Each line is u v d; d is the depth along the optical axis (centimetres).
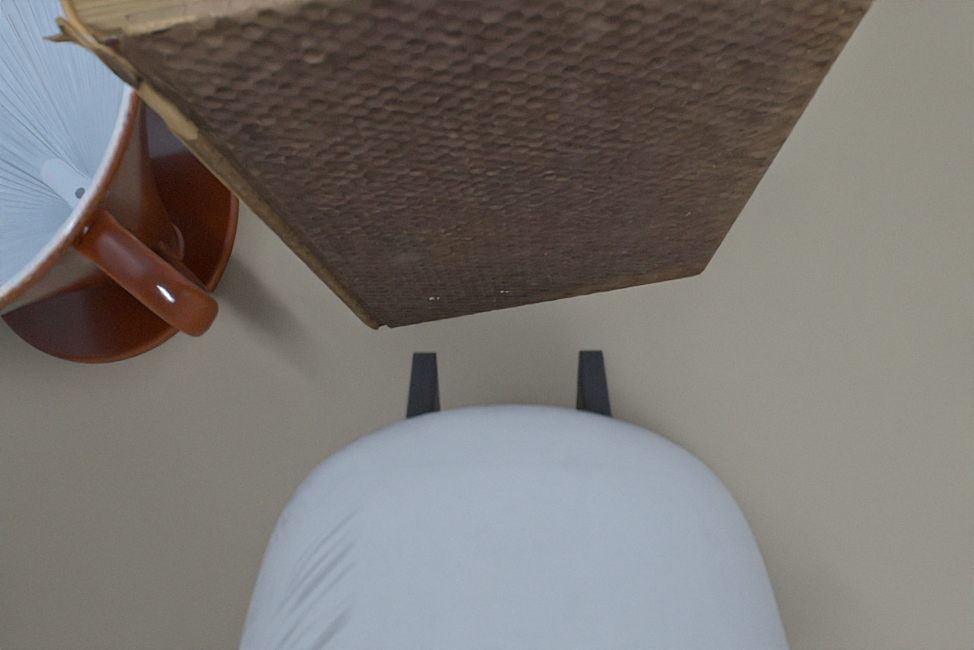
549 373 29.0
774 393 28.2
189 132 14.5
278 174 16.4
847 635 26.6
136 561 29.0
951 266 28.6
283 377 29.8
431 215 19.8
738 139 18.3
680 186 20.4
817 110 30.1
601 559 9.1
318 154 15.9
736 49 14.5
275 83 13.3
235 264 30.8
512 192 19.1
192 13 11.5
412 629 8.6
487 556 9.1
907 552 26.9
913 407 27.8
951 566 26.8
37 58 27.3
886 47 30.3
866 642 26.5
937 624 26.5
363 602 9.0
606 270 26.7
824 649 26.6
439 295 26.5
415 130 15.5
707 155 18.9
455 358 29.4
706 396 28.4
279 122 14.5
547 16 12.6
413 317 28.7
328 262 22.4
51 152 30.9
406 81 13.8
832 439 27.8
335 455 11.4
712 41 14.1
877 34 30.4
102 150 28.7
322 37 12.3
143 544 29.1
